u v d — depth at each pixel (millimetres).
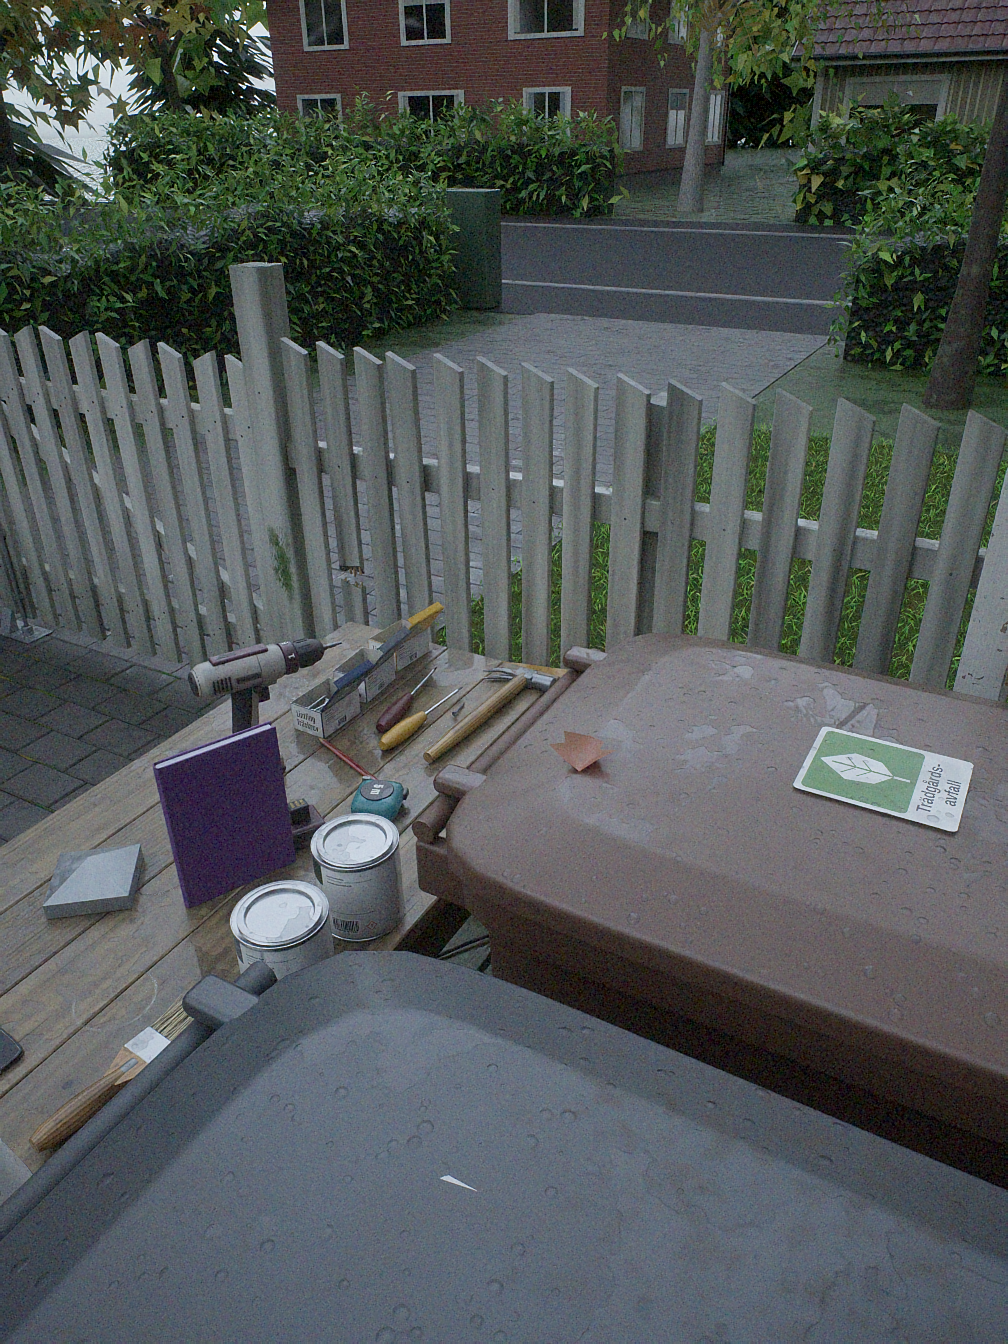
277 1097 655
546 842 918
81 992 1129
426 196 9440
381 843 1181
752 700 1105
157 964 1165
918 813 915
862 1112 833
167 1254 564
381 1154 616
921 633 1935
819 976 785
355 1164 610
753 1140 628
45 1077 1029
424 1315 531
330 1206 587
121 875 1260
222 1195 595
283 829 1289
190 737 1596
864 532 1948
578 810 939
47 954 1182
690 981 828
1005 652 1560
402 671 1778
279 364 2483
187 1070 705
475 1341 519
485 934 1905
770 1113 662
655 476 2142
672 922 839
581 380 2056
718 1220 577
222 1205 589
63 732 3013
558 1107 645
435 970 783
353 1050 687
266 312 2402
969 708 1090
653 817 926
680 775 982
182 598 3072
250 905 1087
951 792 942
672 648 1233
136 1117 673
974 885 837
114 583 3224
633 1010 919
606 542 4313
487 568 2394
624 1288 543
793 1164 611
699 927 831
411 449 2323
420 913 1234
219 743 1192
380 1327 526
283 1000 754
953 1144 799
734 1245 564
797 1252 560
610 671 1212
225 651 3081
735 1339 519
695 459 2011
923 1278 547
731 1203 586
